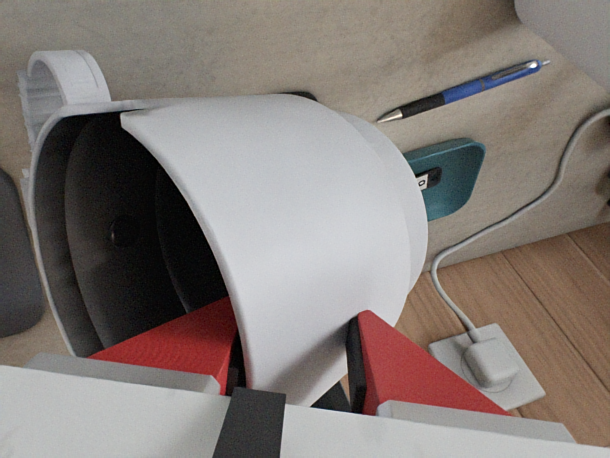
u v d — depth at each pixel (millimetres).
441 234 538
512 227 582
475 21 345
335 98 352
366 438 55
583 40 282
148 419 54
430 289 581
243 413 54
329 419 58
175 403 57
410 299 570
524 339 547
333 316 114
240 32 291
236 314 93
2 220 316
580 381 519
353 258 119
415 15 324
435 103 376
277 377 102
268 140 117
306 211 111
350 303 119
